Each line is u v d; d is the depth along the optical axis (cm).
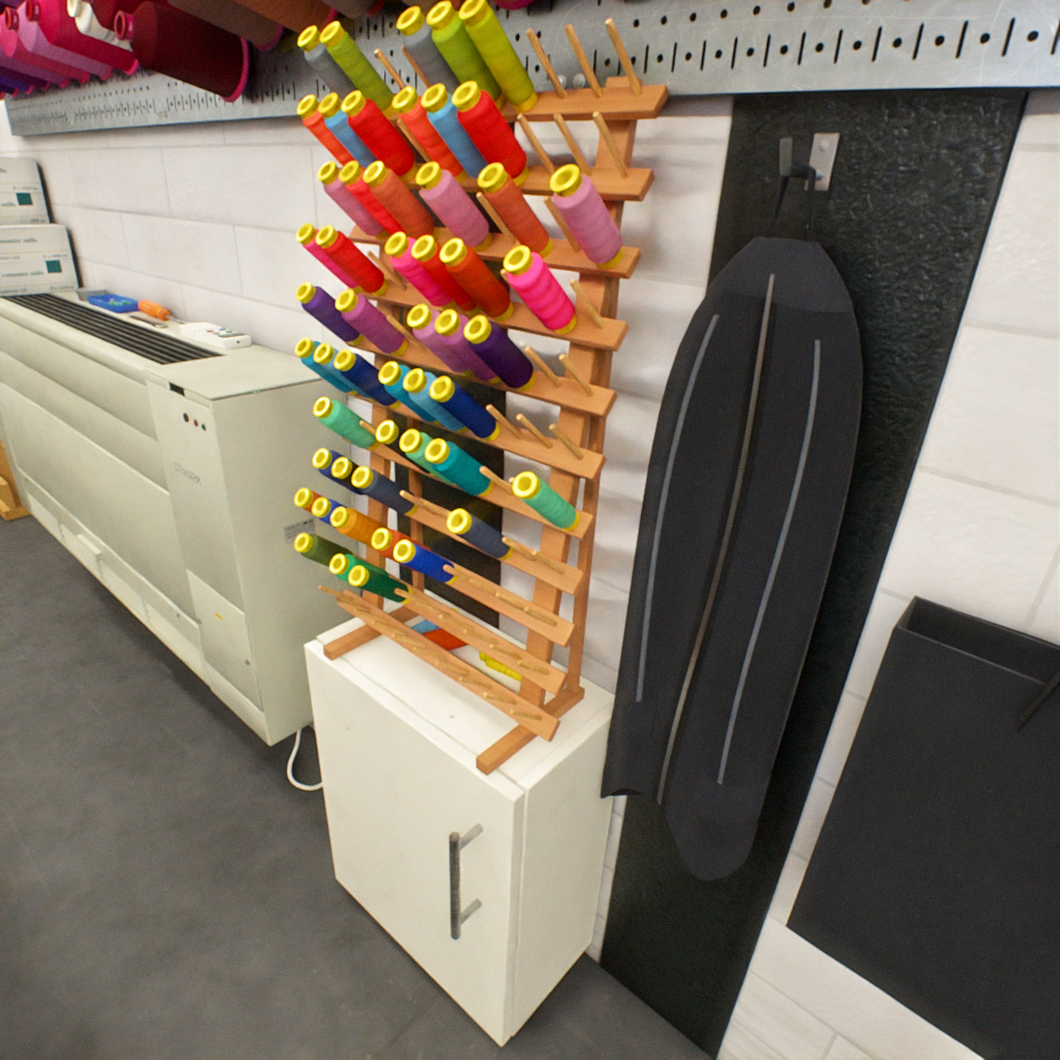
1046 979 50.0
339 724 88.0
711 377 54.2
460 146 55.3
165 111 103.2
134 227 127.7
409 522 98.4
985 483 49.2
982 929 52.3
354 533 73.8
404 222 62.2
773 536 54.9
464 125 51.8
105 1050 89.0
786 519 53.8
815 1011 76.7
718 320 52.5
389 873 93.2
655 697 69.2
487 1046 92.4
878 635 58.0
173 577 115.4
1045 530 47.5
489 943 80.1
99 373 108.0
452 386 58.5
